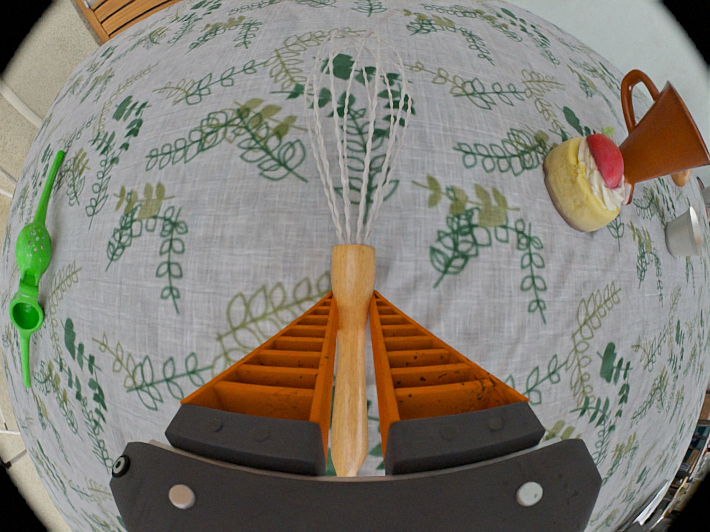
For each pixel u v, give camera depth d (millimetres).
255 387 70
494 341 160
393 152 177
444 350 90
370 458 145
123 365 145
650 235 184
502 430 51
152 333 151
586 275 170
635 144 133
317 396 68
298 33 199
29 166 170
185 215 165
